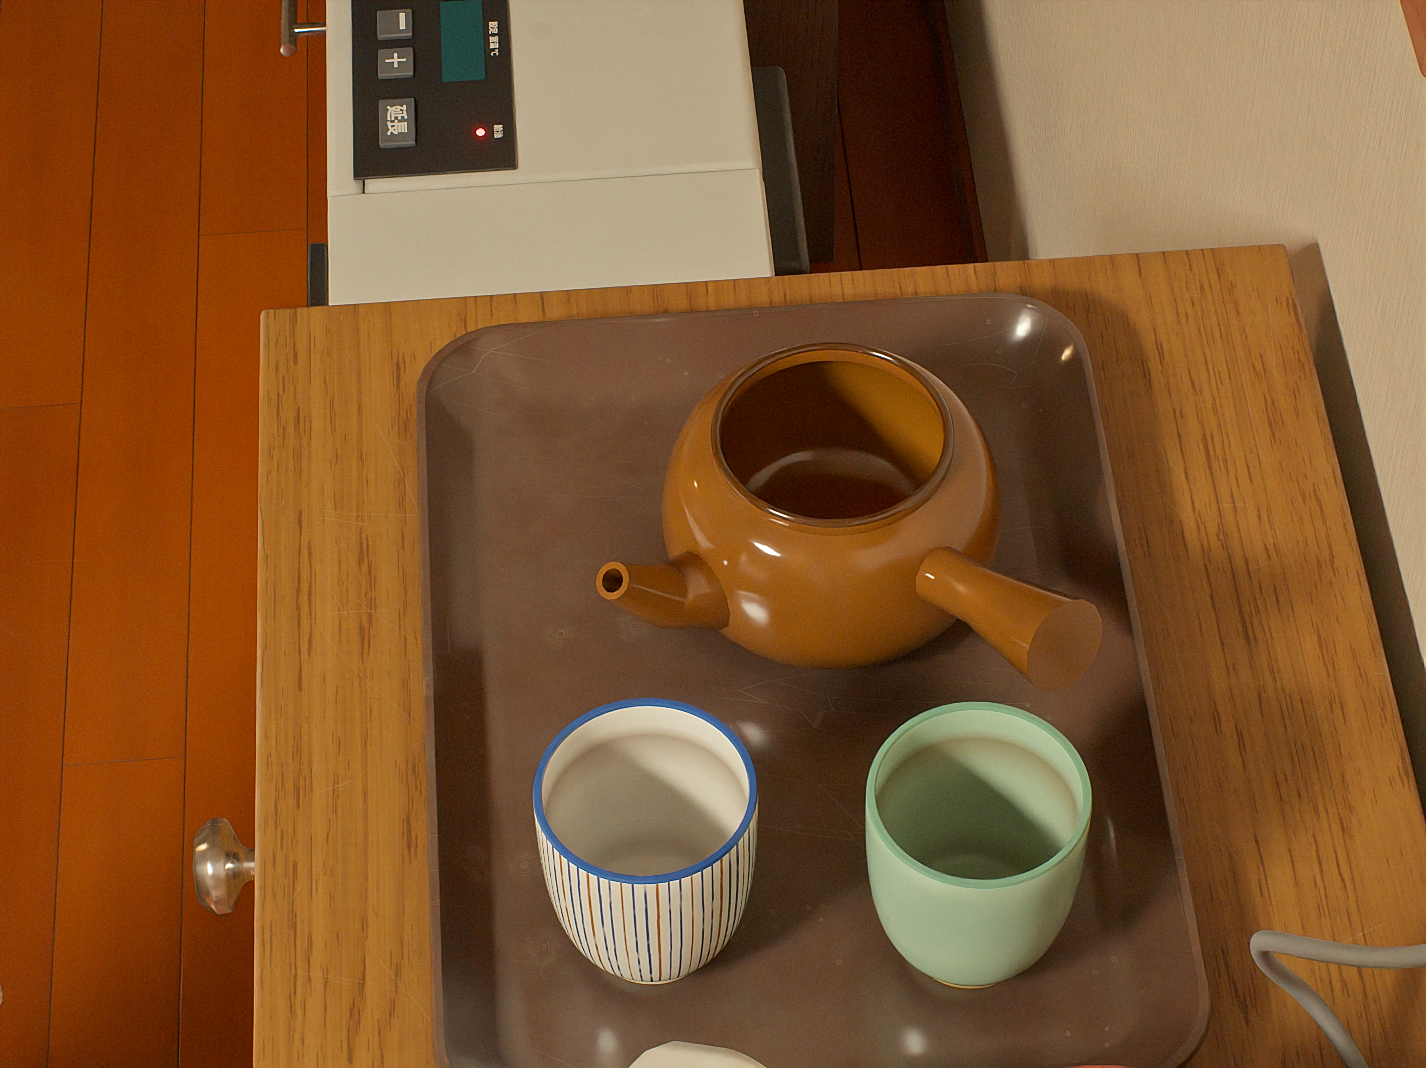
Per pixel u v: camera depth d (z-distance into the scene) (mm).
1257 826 1147
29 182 2536
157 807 2190
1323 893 1130
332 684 1190
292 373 1279
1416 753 1225
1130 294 1296
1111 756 1154
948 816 1113
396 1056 1098
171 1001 2101
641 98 1965
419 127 1951
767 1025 1099
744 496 1137
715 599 1147
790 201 2051
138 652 2266
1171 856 1116
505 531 1225
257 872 1143
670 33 1998
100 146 2558
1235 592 1208
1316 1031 1098
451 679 1171
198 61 2612
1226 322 1286
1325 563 1215
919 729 1075
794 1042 1095
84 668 2259
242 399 2401
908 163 2532
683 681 1183
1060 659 1101
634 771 1104
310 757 1171
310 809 1158
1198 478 1240
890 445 1226
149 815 2186
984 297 1266
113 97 2590
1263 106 1418
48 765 2212
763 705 1176
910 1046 1093
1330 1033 1070
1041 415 1250
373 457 1253
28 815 2188
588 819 1109
